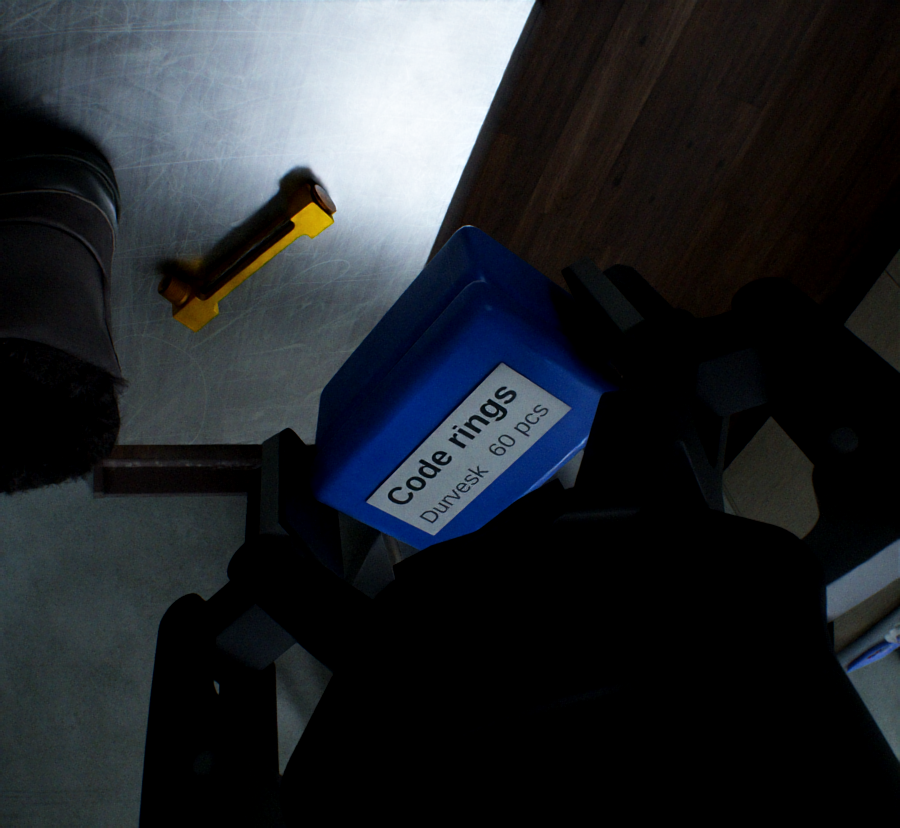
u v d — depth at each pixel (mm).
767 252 1872
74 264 281
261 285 446
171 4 300
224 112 353
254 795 112
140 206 379
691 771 55
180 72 329
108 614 1539
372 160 401
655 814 52
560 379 153
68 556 1593
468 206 1520
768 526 96
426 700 95
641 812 53
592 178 1544
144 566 1650
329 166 397
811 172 1684
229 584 153
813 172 1685
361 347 186
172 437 523
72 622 1494
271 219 412
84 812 1234
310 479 171
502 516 124
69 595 1532
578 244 1682
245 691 149
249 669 149
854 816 51
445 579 118
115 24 298
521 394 154
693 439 122
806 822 50
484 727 65
